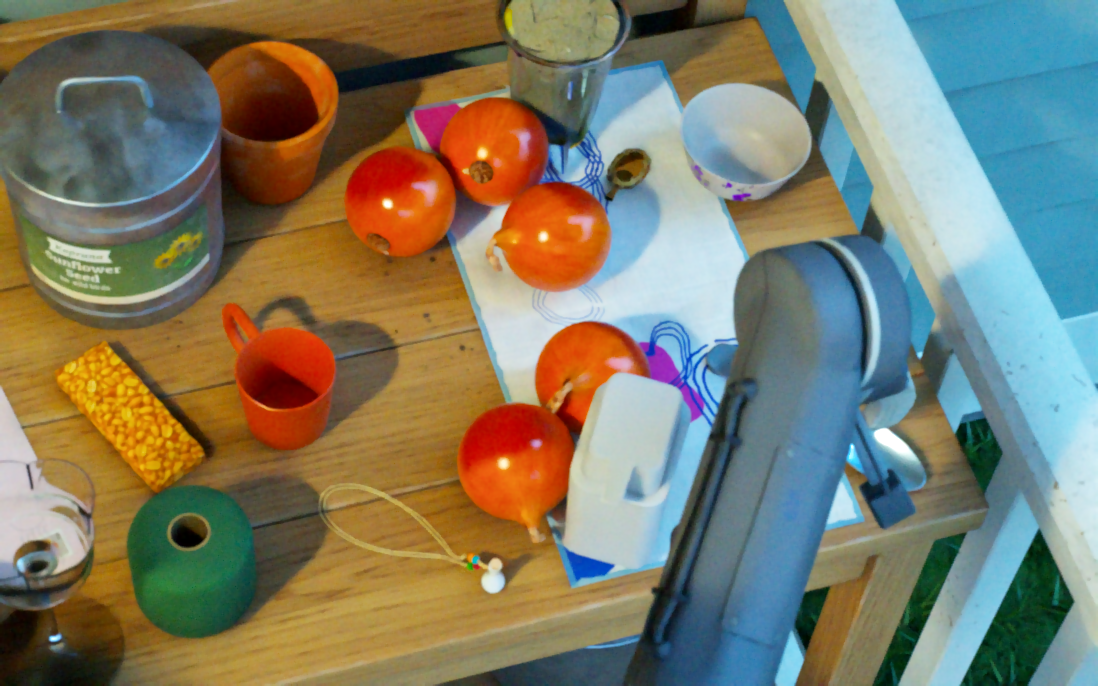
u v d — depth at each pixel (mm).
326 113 1624
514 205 1622
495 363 1622
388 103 1751
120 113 1521
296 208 1689
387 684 1620
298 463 1568
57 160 1501
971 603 1756
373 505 1553
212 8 1661
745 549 1223
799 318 1240
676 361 1633
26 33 1629
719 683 1214
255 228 1677
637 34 1900
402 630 1502
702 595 1224
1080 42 2102
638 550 1505
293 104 1689
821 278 1237
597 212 1615
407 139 1733
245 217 1682
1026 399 1556
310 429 1554
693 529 1229
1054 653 1615
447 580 1525
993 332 1586
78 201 1489
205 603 1441
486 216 1695
